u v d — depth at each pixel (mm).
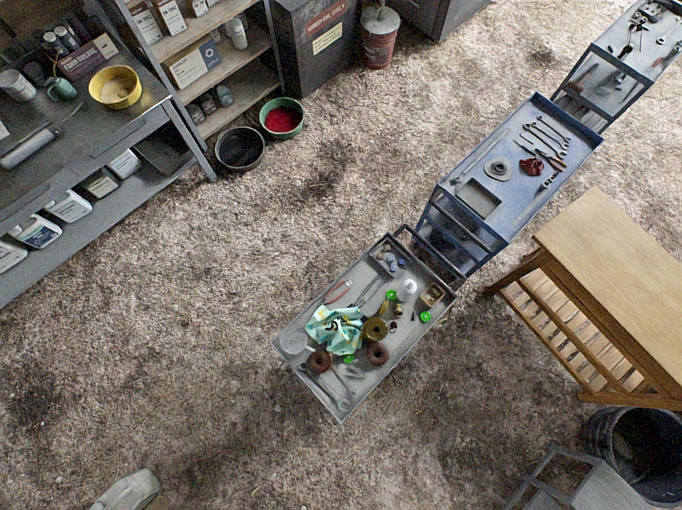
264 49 2658
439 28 3180
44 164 1860
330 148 2969
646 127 3073
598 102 2578
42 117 1960
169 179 2607
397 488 2160
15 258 2342
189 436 2243
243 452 2217
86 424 2260
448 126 3055
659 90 3212
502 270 2629
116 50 2105
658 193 2857
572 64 3304
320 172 2891
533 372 2392
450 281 2597
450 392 2345
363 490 2155
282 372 2377
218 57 2551
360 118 3073
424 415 2297
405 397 2332
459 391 2348
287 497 2139
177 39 2187
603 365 1969
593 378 2233
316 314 1653
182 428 2258
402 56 3314
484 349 2439
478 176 1936
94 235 2455
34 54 2002
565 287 1829
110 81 2039
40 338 2434
